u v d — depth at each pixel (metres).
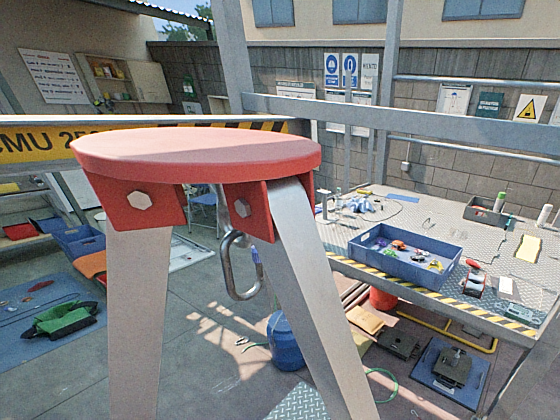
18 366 1.923
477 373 2.157
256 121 1.202
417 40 2.494
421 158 3.004
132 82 4.254
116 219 0.247
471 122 0.947
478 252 1.846
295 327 0.322
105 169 0.196
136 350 0.332
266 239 0.255
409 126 1.062
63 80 3.847
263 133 0.340
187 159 0.198
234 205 0.256
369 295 2.926
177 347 2.165
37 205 4.070
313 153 0.263
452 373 2.068
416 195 2.879
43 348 2.059
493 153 2.395
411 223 2.210
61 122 0.699
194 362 2.061
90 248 2.673
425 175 3.070
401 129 1.083
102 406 1.737
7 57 3.424
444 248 1.700
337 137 3.430
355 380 0.363
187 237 3.692
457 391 2.007
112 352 0.319
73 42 3.814
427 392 2.002
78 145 0.209
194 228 3.933
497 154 2.383
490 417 1.581
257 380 1.976
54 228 2.991
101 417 1.681
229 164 0.202
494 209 2.485
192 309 2.537
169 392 1.849
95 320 2.300
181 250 3.332
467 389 2.028
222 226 0.337
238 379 1.971
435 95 2.647
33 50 3.553
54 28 3.640
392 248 1.774
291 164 0.236
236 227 0.273
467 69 2.421
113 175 0.196
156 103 4.818
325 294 0.307
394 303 2.709
